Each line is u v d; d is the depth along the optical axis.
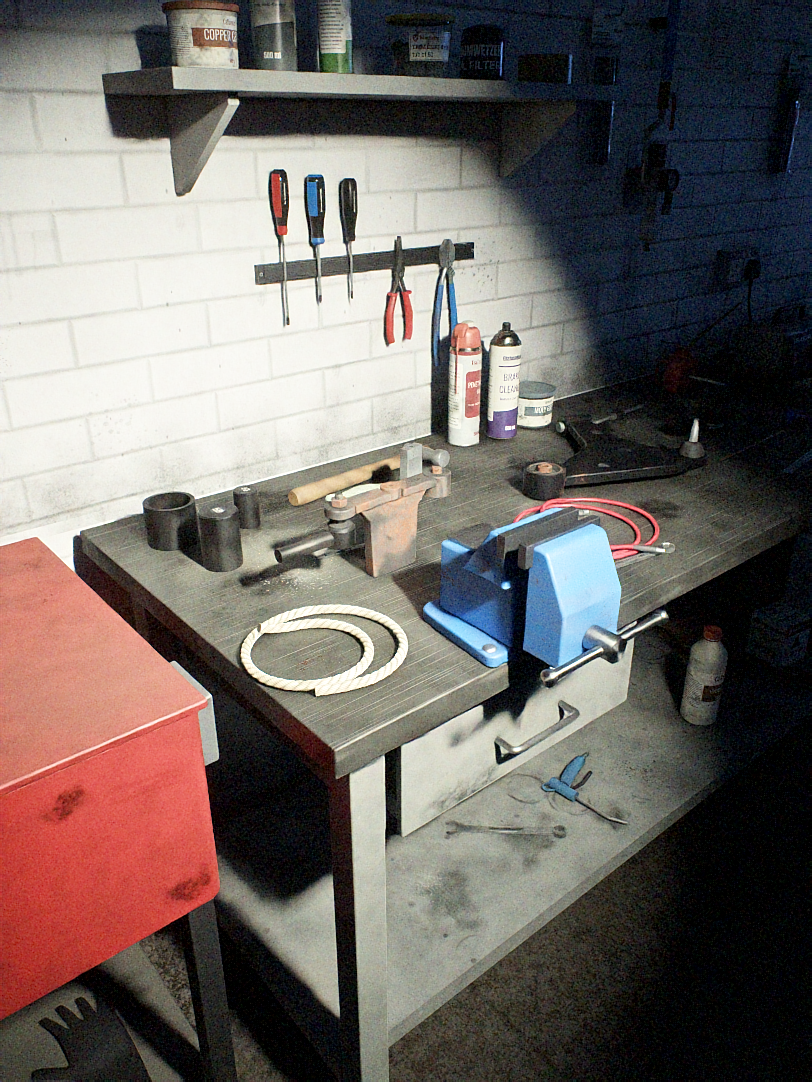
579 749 1.935
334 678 0.983
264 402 1.551
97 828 0.913
